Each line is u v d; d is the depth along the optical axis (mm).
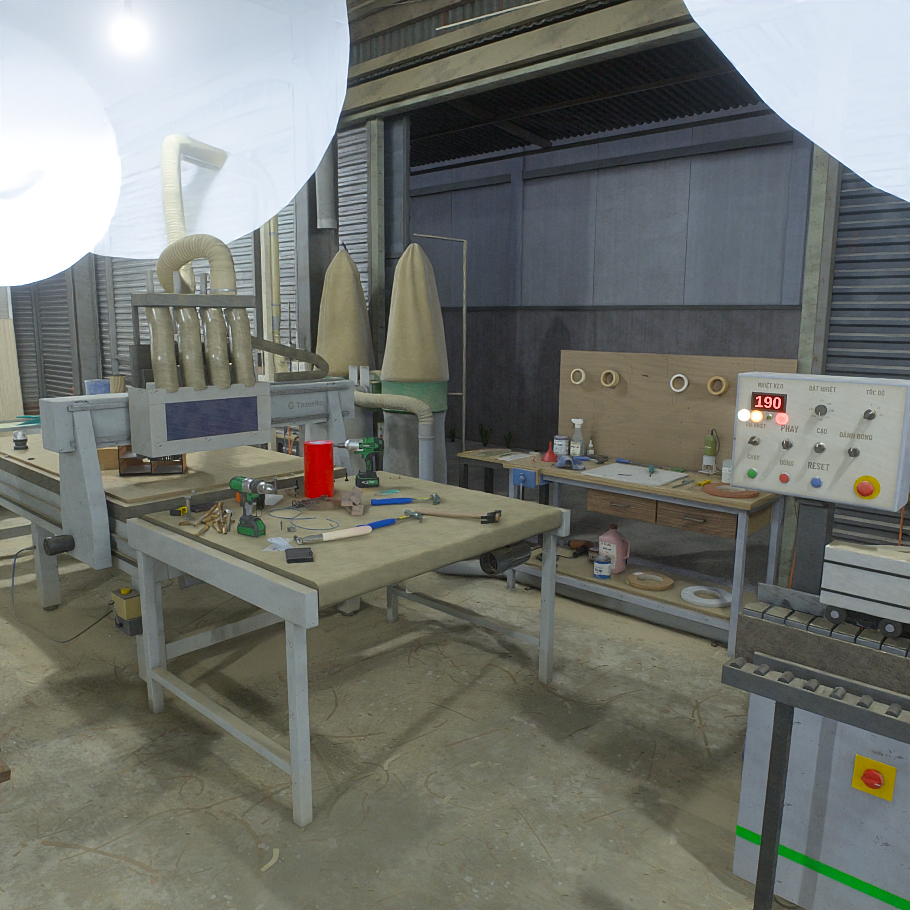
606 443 4915
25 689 3495
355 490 3347
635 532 6259
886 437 1856
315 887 2288
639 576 4513
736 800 2723
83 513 3473
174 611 4475
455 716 3313
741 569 3825
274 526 3066
